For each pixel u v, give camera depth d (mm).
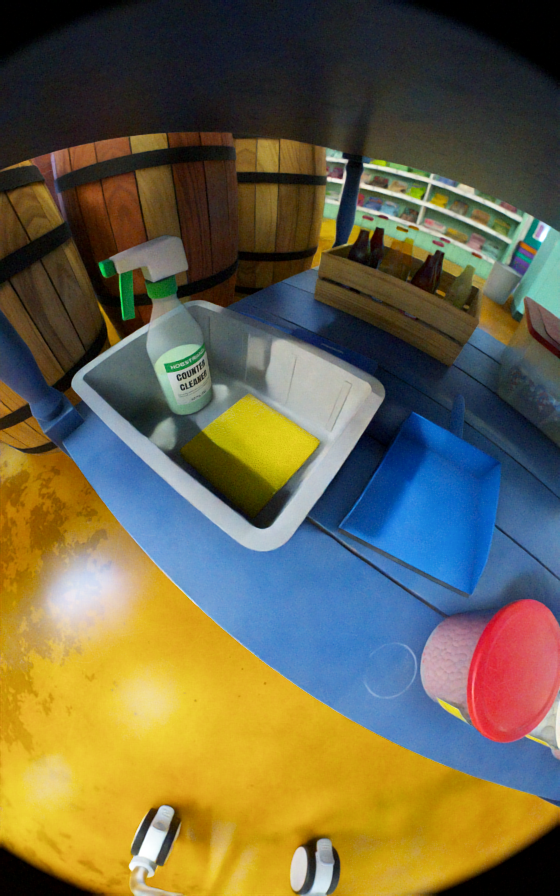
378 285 503
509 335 1081
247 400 423
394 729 193
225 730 317
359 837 166
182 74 55
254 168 537
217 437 382
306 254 847
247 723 327
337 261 520
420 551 312
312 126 197
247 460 364
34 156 125
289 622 271
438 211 1553
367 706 213
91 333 500
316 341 454
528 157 67
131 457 378
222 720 328
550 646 142
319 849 140
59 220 322
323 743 303
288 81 70
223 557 310
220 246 561
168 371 329
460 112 56
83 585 440
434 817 166
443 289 606
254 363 407
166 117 136
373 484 364
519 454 404
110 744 272
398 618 269
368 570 303
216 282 638
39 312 344
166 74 52
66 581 439
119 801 199
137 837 123
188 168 353
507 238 1244
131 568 470
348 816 203
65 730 268
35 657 340
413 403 455
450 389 485
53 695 305
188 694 351
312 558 312
